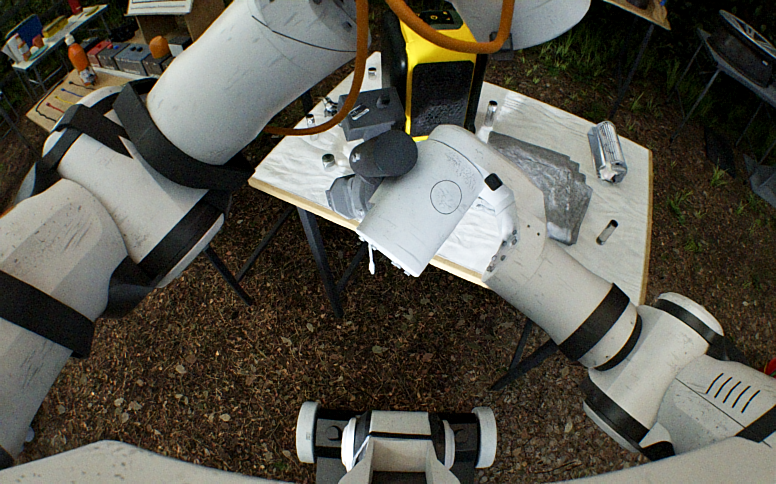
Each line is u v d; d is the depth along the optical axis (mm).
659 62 2435
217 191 235
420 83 616
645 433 229
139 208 189
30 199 139
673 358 231
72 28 1639
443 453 580
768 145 2004
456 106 693
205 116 169
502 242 335
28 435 944
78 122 154
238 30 140
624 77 2335
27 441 945
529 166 700
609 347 267
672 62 2294
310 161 743
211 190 231
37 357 111
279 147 767
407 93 640
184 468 61
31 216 130
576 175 714
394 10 105
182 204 207
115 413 1109
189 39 827
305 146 767
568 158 750
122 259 187
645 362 246
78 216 157
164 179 200
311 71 161
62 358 133
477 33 155
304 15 131
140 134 174
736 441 59
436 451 543
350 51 156
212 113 169
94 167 170
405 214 282
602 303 266
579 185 687
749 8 1560
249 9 135
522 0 124
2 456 75
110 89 177
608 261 627
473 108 687
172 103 164
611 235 657
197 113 167
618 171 686
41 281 123
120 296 185
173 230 202
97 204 170
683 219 1618
